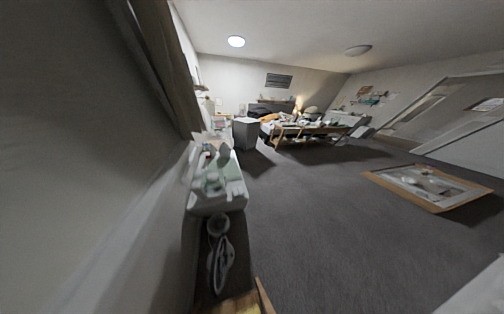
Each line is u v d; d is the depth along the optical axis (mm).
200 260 732
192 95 687
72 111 247
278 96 3571
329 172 1717
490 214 1165
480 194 1348
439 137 2235
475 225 1046
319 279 680
